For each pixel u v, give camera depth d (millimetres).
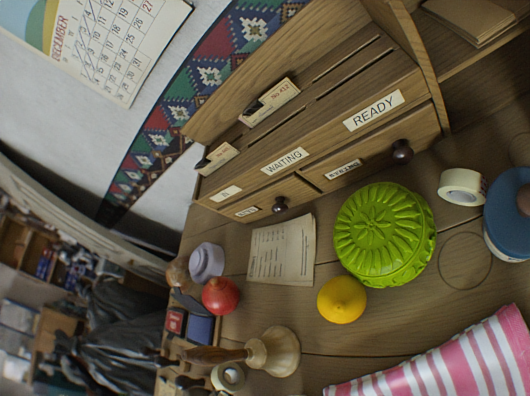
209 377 304
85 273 1517
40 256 2040
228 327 363
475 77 191
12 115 467
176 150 545
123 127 491
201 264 453
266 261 377
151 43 309
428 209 177
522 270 93
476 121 183
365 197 212
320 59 295
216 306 335
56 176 755
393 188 193
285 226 382
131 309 923
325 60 284
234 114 408
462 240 160
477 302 119
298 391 205
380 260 171
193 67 356
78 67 346
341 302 184
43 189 655
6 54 302
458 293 140
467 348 96
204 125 437
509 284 99
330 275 273
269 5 262
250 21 285
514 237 91
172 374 401
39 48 301
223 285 351
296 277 312
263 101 327
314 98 268
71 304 1888
